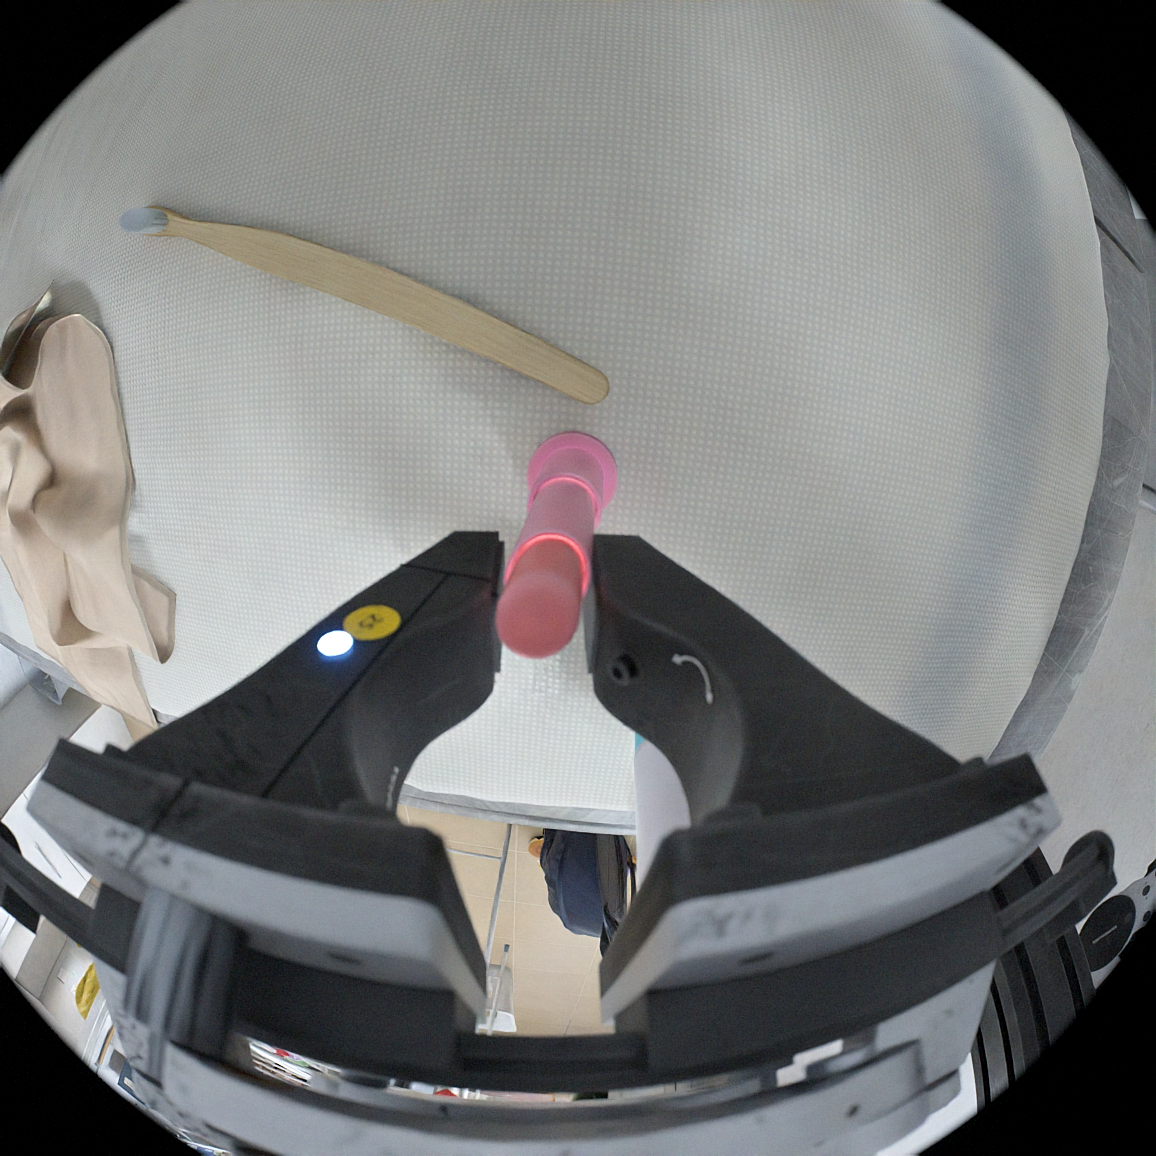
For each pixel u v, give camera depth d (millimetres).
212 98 89
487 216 114
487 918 1643
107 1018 925
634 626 73
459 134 104
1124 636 692
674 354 127
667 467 139
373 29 82
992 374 113
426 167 108
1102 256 78
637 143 102
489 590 77
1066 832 737
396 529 150
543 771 184
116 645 183
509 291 123
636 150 103
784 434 131
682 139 100
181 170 101
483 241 117
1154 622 568
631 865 1227
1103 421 109
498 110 99
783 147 97
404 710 70
